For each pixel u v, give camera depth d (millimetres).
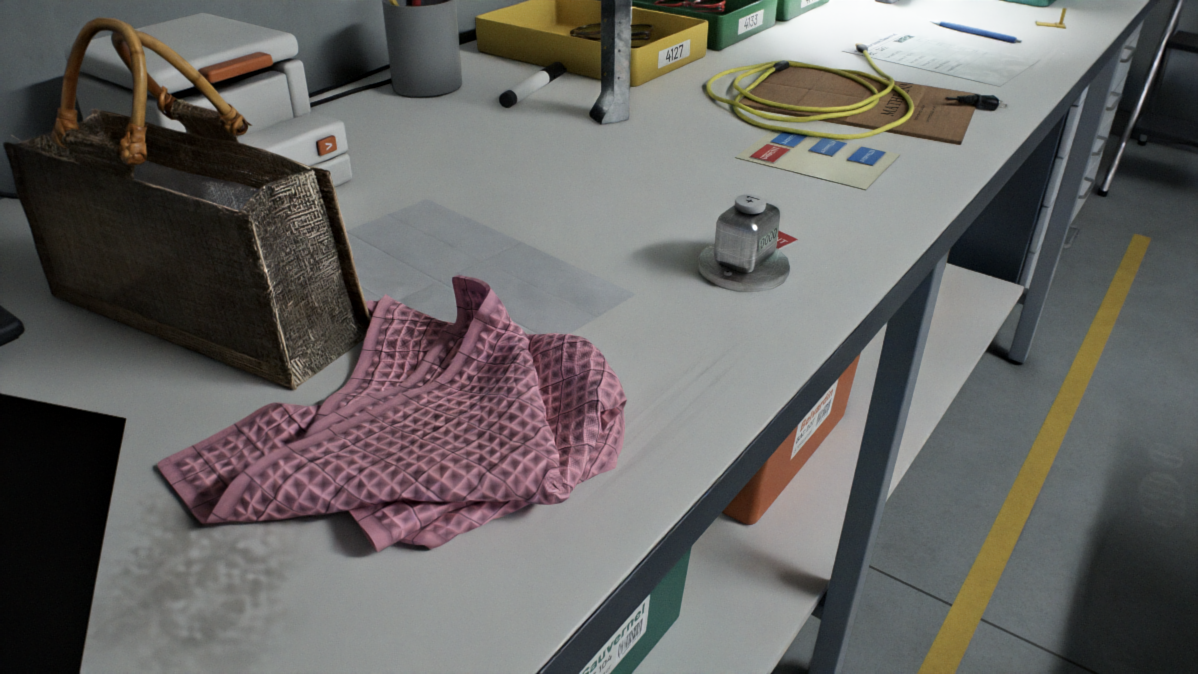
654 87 1022
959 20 1301
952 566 1594
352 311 582
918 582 1564
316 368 554
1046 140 1920
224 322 539
